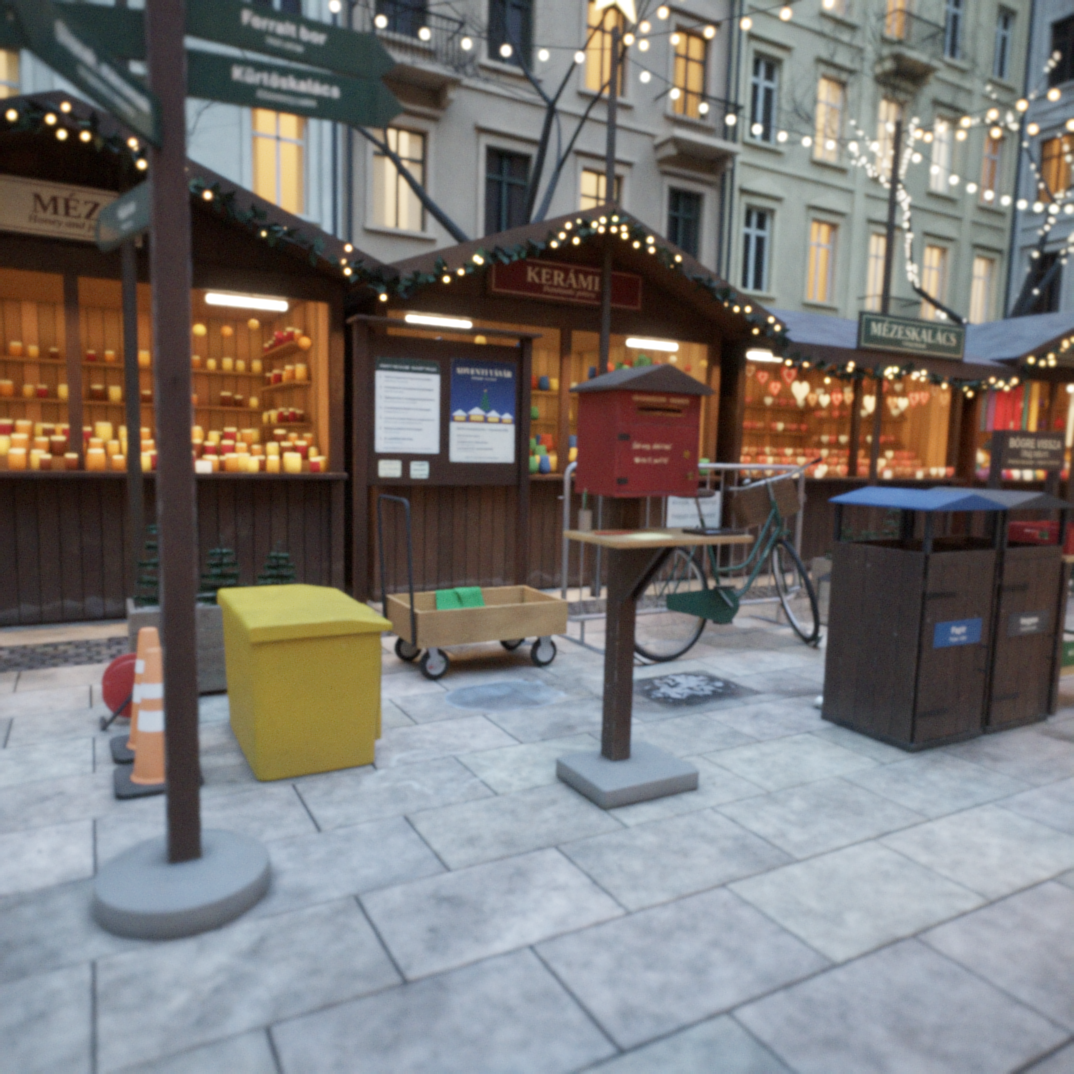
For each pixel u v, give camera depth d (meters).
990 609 3.411
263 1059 1.534
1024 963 1.888
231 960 1.824
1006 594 3.401
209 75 1.895
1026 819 2.646
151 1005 1.672
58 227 4.790
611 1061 1.552
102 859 2.245
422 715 3.513
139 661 2.989
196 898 1.927
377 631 2.878
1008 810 2.719
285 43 1.979
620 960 1.859
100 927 1.934
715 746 3.233
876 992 1.771
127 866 2.024
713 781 2.887
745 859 2.337
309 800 2.651
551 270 6.389
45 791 2.667
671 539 2.485
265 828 2.449
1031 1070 1.555
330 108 1.996
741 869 2.280
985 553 3.299
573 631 5.215
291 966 1.808
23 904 2.021
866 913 2.077
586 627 5.343
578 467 2.753
